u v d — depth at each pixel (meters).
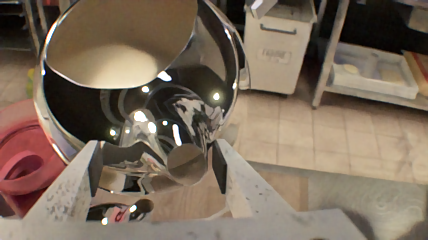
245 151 1.915
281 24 1.796
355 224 0.607
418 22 1.582
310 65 2.543
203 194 0.645
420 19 1.566
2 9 2.052
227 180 0.166
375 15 2.289
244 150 1.920
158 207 0.619
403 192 0.660
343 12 1.681
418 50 2.396
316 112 2.171
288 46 1.887
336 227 0.081
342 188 0.666
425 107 1.994
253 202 0.131
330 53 1.873
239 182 0.146
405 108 2.263
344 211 0.628
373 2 2.221
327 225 0.082
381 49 2.474
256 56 1.973
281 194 0.652
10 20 2.332
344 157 1.914
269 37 1.868
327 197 0.650
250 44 1.922
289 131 2.040
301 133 2.033
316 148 1.954
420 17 1.558
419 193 0.658
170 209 0.618
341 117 2.152
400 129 2.105
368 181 0.680
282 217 0.085
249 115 2.119
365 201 0.644
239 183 0.145
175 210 0.617
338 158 1.907
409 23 1.602
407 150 1.973
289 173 0.689
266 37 1.871
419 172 1.849
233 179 0.152
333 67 2.039
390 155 1.938
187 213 0.614
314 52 2.622
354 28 2.404
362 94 2.031
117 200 0.624
